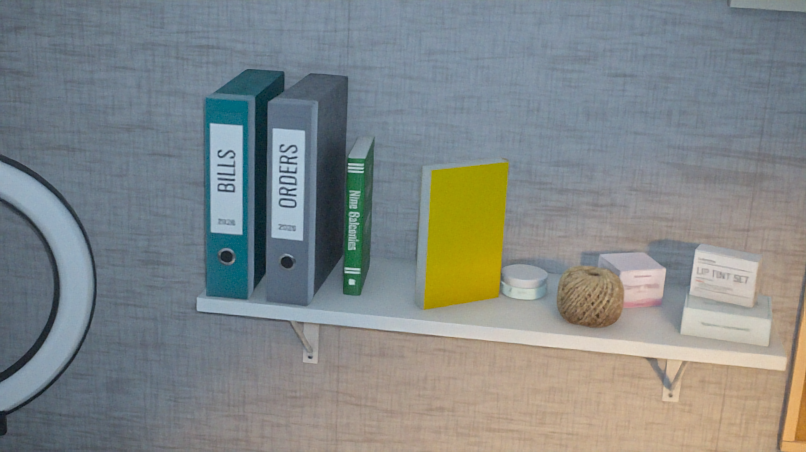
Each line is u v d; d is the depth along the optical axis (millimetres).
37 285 1738
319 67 1568
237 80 1495
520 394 1664
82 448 1812
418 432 1709
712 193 1533
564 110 1532
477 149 1567
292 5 1548
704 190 1534
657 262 1573
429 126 1568
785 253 1541
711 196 1534
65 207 1466
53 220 1458
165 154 1642
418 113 1565
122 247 1697
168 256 1689
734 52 1475
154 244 1687
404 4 1524
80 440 1809
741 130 1502
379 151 1590
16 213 1708
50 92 1642
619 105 1518
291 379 1717
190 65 1596
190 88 1606
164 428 1777
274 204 1420
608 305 1404
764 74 1477
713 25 1469
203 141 1627
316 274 1485
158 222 1675
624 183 1548
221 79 1595
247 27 1567
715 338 1406
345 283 1491
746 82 1483
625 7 1480
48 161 1674
